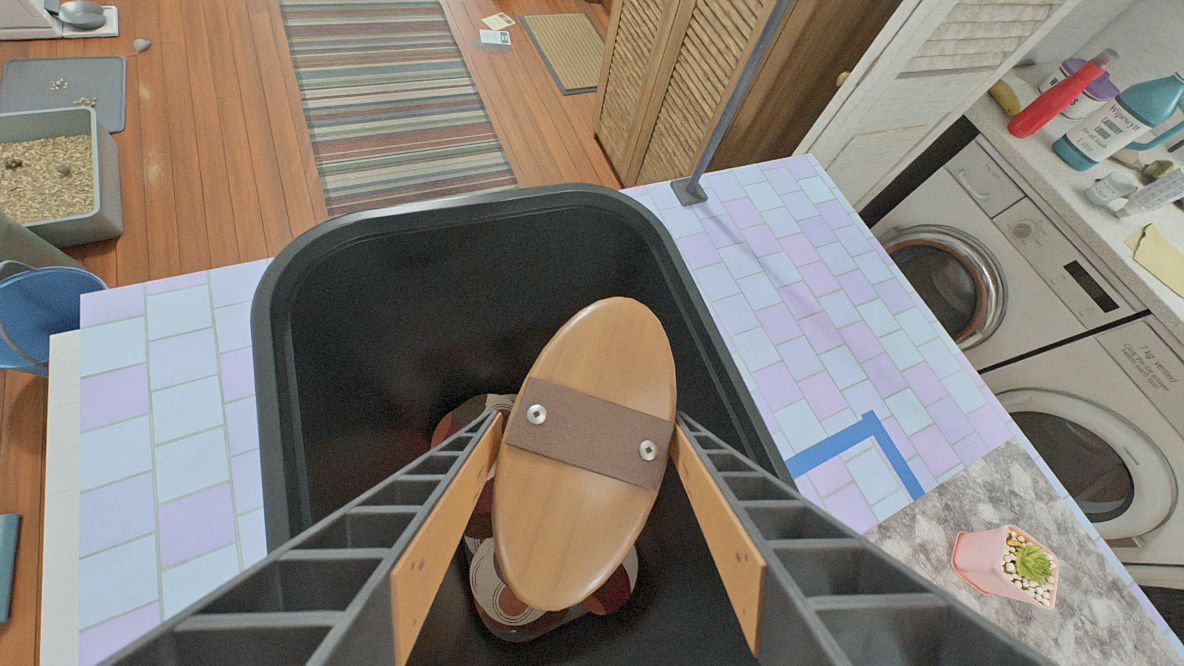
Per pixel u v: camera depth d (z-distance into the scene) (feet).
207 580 1.523
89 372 1.720
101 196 4.518
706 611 1.127
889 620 0.207
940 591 0.215
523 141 6.559
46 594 1.433
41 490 3.681
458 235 0.984
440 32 7.215
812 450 2.221
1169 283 3.247
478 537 1.590
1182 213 3.757
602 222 1.088
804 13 3.218
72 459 1.599
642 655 1.187
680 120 4.677
